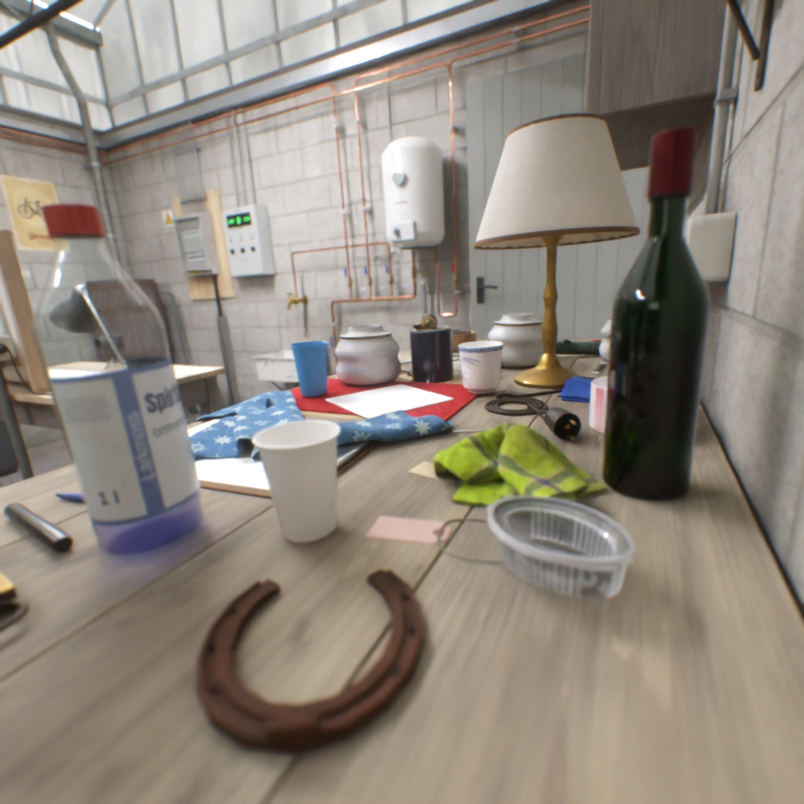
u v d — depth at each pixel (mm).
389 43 2543
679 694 216
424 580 311
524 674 232
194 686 237
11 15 3370
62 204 307
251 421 636
